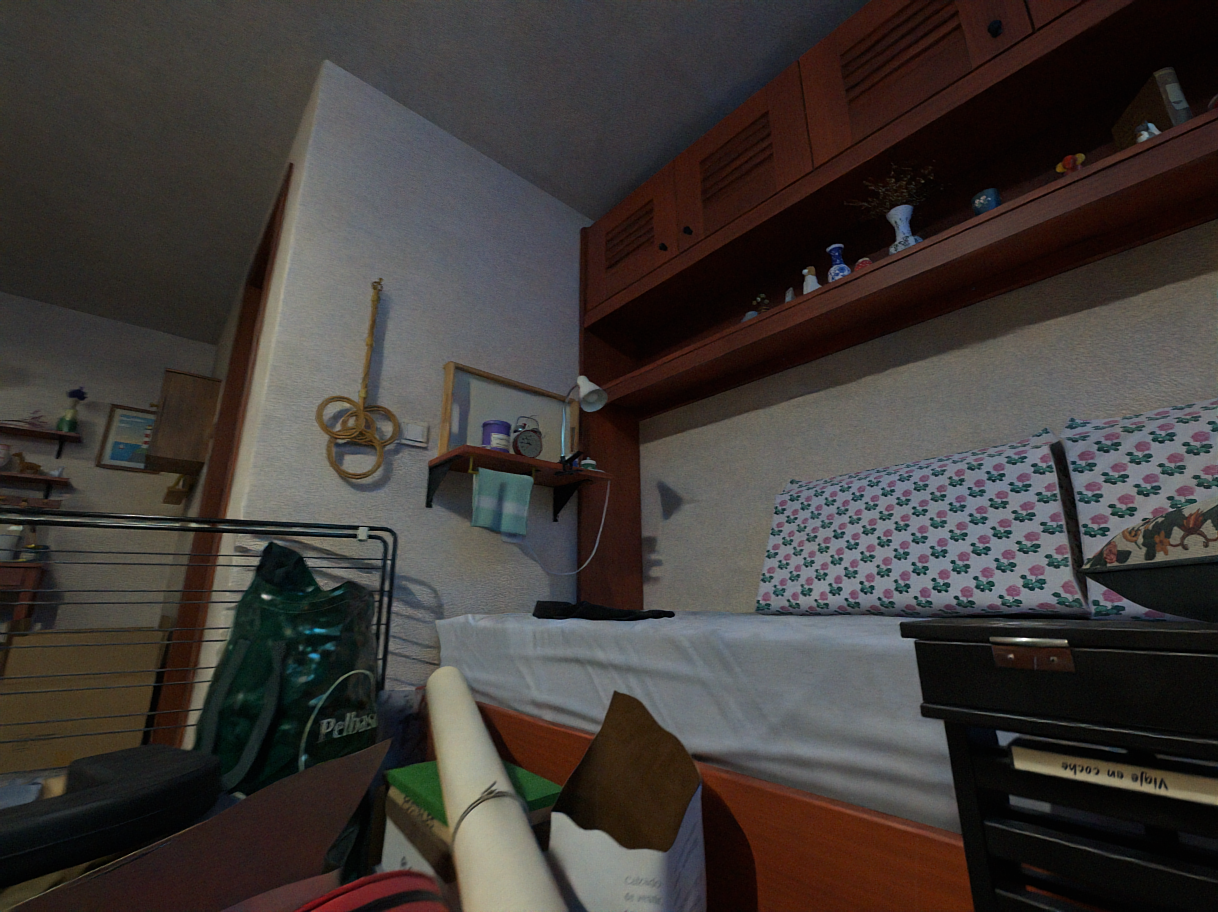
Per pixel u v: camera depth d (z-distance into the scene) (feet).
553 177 7.291
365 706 3.079
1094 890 1.234
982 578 3.454
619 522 7.014
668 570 6.799
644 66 5.781
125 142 6.692
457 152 6.621
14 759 5.914
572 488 6.309
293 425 4.727
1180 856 1.131
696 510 6.628
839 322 5.273
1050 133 4.443
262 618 2.914
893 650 2.015
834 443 5.427
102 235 8.382
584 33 5.440
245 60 5.689
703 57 5.689
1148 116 3.654
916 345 4.991
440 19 5.300
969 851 1.289
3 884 1.581
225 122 6.422
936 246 4.101
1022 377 4.322
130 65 5.734
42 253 8.804
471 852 1.806
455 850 1.957
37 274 9.365
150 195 7.566
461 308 6.184
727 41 5.527
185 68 5.770
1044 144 4.462
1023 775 1.240
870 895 1.854
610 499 6.990
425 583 5.235
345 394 5.089
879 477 4.496
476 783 2.185
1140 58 3.899
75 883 1.449
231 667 2.858
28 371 9.903
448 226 6.299
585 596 6.379
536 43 5.535
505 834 1.821
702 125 6.506
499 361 6.396
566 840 2.185
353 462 5.010
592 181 7.365
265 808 1.829
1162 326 3.755
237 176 7.238
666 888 1.883
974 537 3.621
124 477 10.504
